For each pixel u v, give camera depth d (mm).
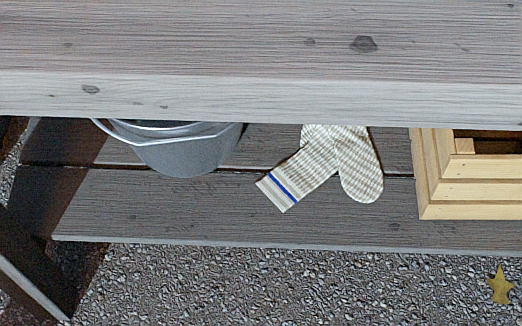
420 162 989
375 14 477
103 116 585
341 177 1036
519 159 818
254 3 484
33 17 479
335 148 1050
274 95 464
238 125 965
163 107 567
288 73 451
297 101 470
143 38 468
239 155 1064
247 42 465
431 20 474
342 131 1064
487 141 1059
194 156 950
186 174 1019
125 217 1011
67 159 1063
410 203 1018
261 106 477
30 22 477
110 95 473
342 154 1049
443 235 991
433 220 1003
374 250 992
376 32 469
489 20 473
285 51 461
